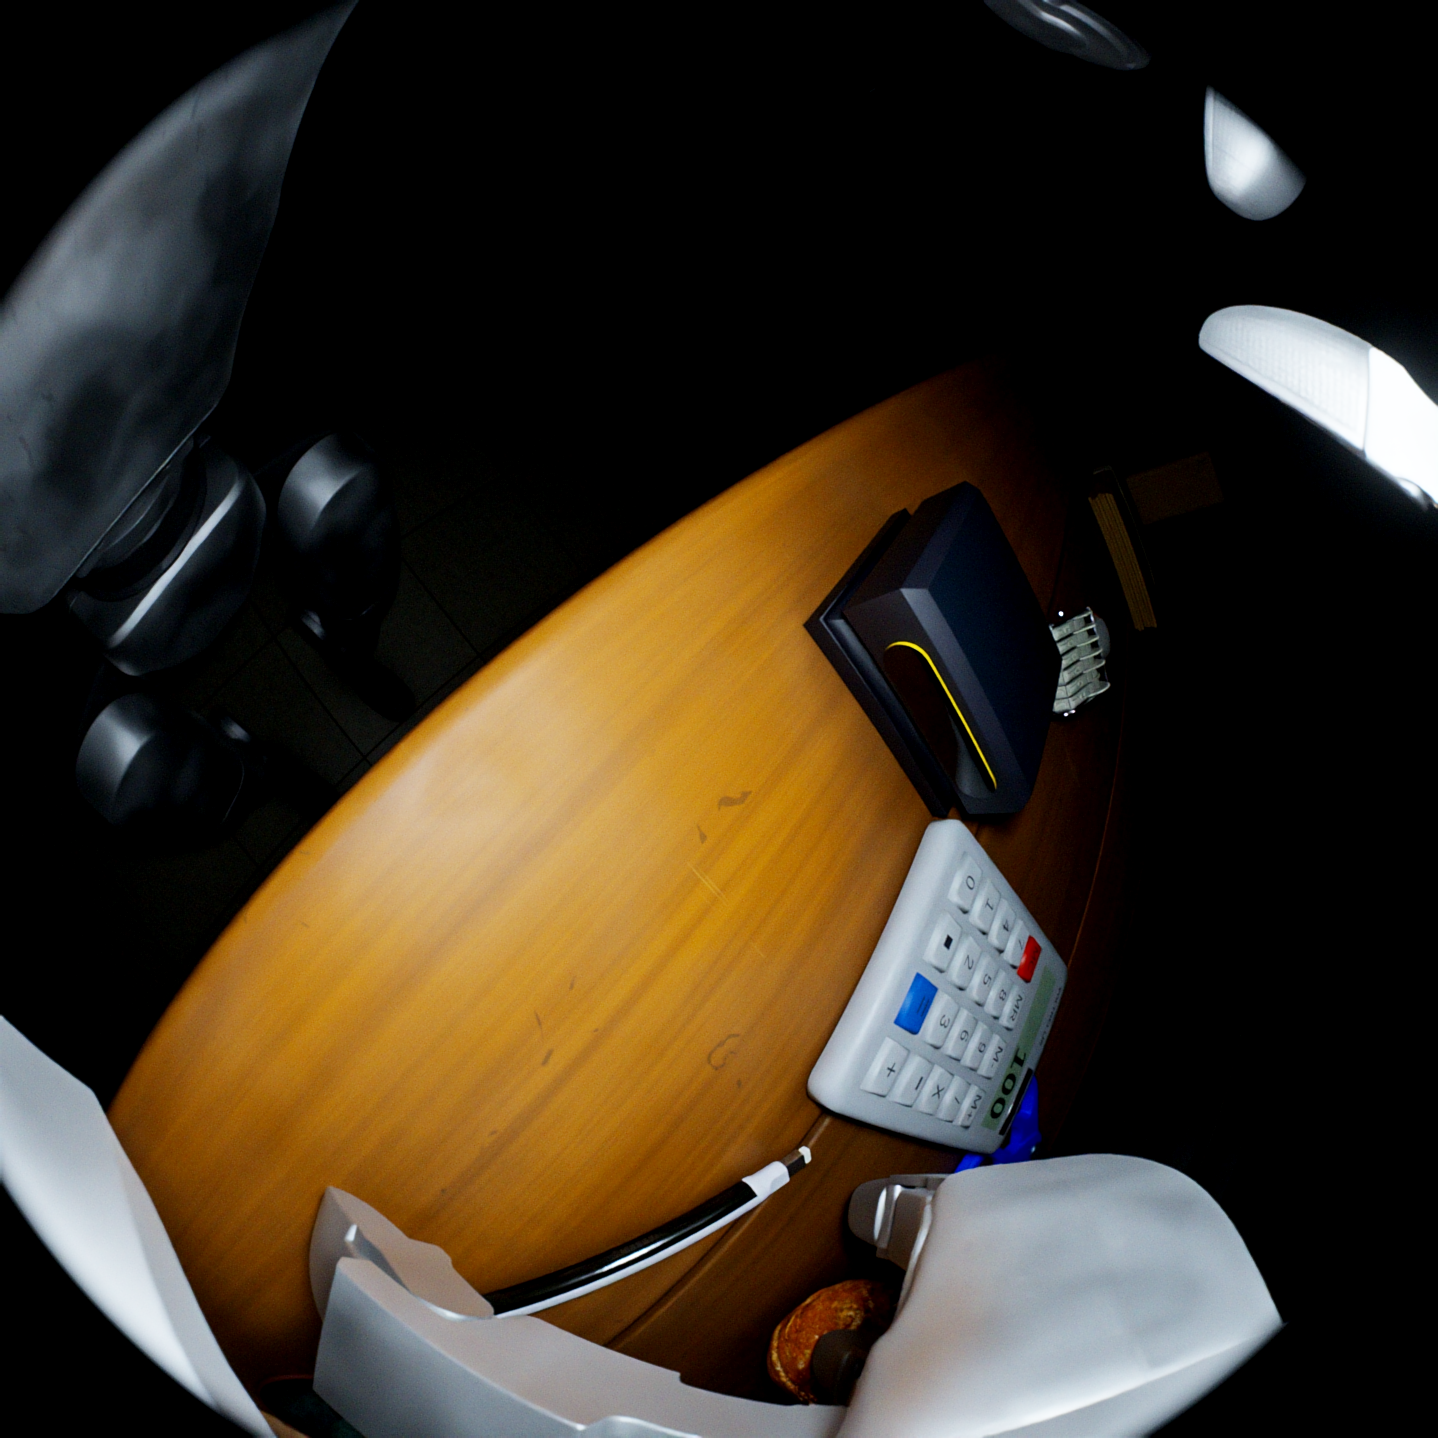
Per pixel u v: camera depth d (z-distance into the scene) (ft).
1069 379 2.041
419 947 0.270
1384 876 0.652
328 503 0.829
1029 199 7.937
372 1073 0.237
